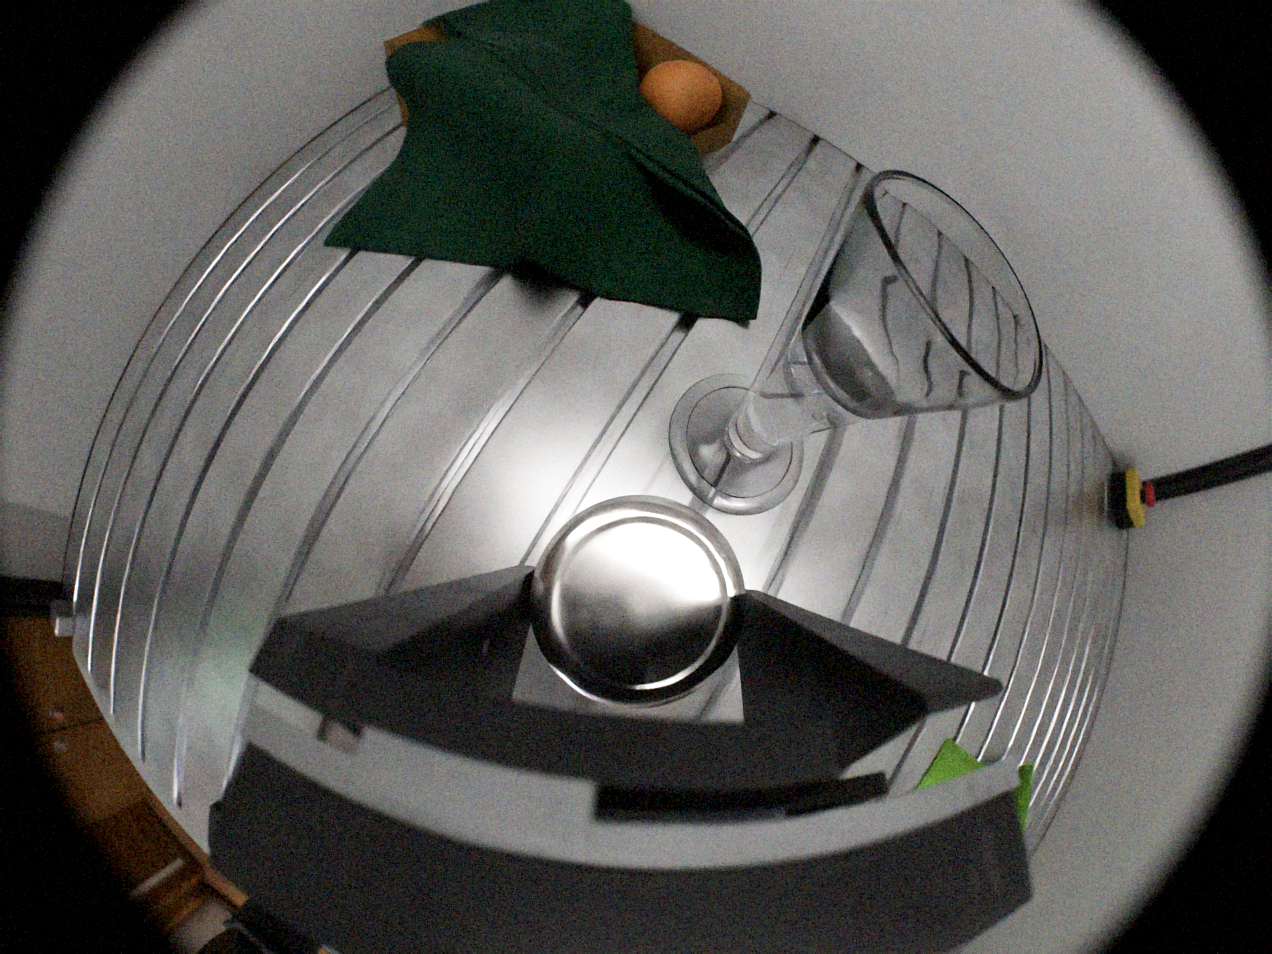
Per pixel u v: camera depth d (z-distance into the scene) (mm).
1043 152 156
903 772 198
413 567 180
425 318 205
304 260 198
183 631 136
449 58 148
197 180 128
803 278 256
